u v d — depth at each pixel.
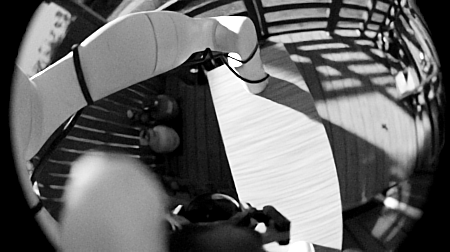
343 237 0.474
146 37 0.110
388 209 0.370
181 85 1.833
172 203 0.564
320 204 0.366
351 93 1.072
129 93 1.276
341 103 1.104
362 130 0.958
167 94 1.895
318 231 0.331
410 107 0.620
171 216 0.121
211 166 1.442
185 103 1.748
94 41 0.082
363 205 0.709
